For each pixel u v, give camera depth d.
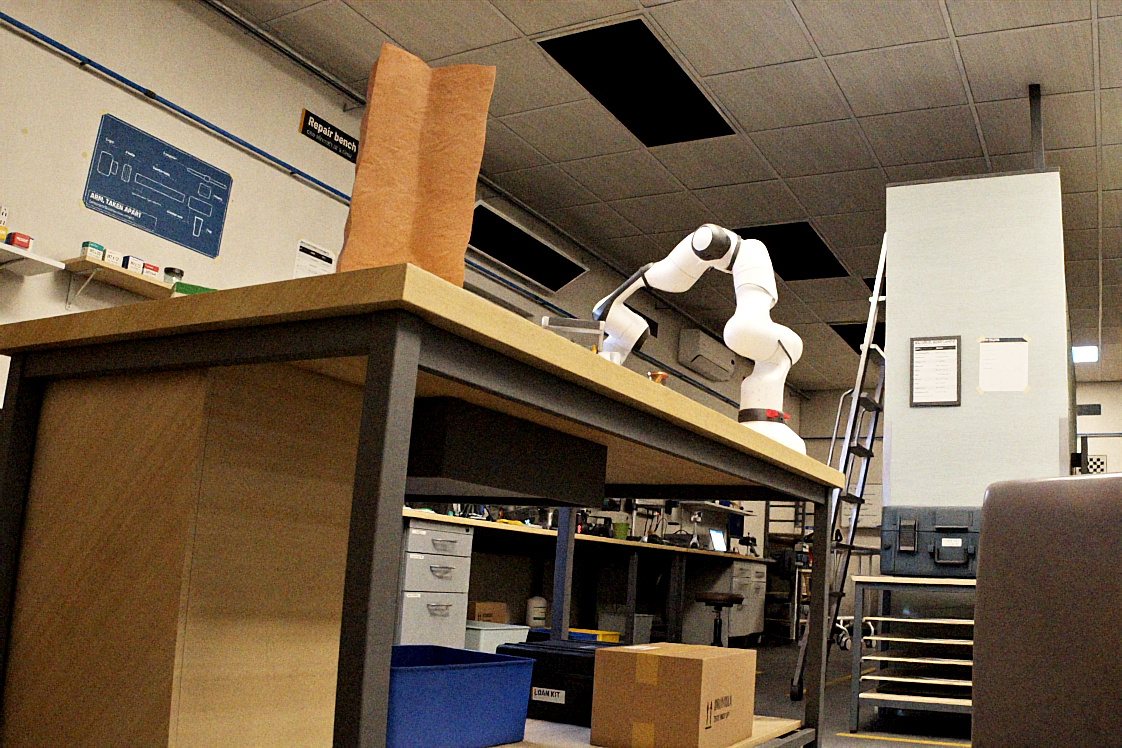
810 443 11.111
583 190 5.700
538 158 5.270
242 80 3.852
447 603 3.972
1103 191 5.187
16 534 1.262
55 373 1.237
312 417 1.311
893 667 3.896
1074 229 5.816
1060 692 1.199
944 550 3.377
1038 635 1.243
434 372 1.035
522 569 5.835
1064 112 4.352
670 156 5.170
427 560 3.873
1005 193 4.070
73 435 1.255
